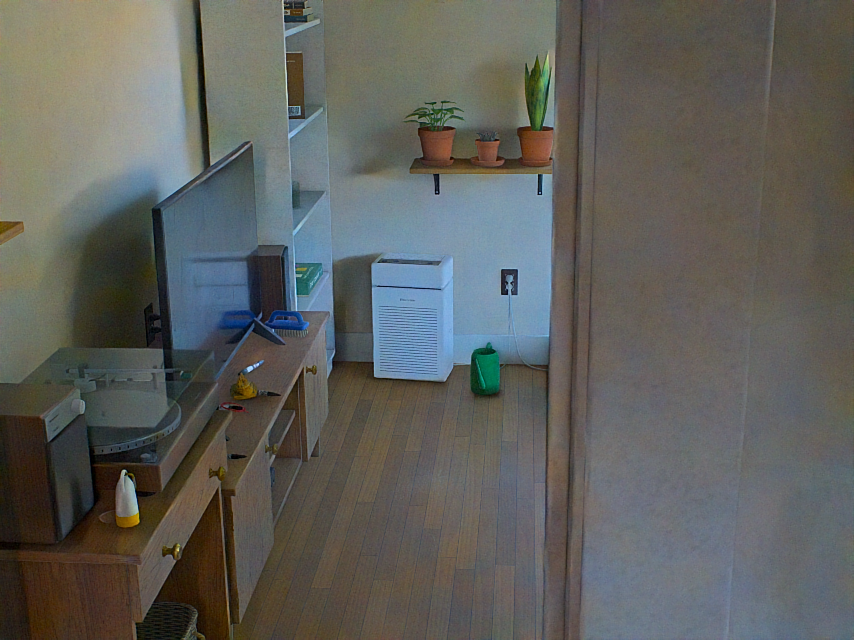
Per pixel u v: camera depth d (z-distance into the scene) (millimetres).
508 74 4743
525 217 4913
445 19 4698
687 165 534
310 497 3894
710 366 561
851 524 598
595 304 557
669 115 528
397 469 4094
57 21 2755
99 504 2199
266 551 3185
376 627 3150
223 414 2615
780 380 578
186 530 2342
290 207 4052
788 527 602
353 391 4810
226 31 3889
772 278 563
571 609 626
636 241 546
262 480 3124
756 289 566
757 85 521
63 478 2039
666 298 553
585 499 589
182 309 2937
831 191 549
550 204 4889
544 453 4209
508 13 4672
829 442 586
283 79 3922
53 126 2742
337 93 4820
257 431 3088
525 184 4872
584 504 591
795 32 529
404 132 4847
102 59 3054
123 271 3242
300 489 3952
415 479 4017
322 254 4908
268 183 4033
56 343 2780
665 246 546
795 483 594
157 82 3516
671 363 562
